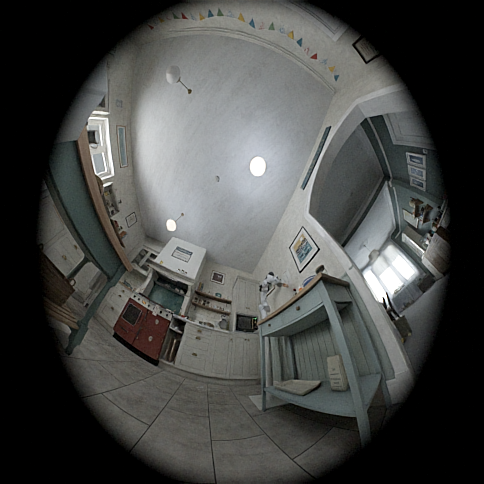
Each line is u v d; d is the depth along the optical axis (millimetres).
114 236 446
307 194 1518
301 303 646
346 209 2041
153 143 1398
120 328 774
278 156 1670
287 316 744
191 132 1418
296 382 589
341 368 292
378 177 1235
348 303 534
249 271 3688
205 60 601
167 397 362
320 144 1207
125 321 896
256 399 654
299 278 1363
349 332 468
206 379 1029
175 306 2030
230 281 3218
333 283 571
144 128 1143
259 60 636
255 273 3394
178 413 256
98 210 271
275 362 1162
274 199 2189
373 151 937
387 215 1720
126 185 1583
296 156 1616
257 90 992
